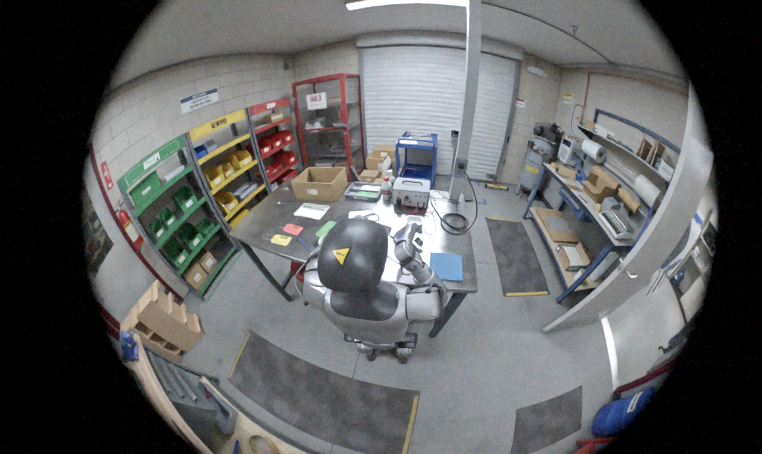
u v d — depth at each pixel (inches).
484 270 65.78
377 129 118.61
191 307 35.88
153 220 24.81
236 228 32.63
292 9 29.96
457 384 32.78
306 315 49.45
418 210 39.48
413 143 89.80
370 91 103.48
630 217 31.80
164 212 30.88
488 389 29.67
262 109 69.31
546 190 103.03
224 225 64.24
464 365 37.46
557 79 70.02
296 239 31.51
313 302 14.66
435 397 30.14
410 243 21.55
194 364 17.59
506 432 15.60
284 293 49.60
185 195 43.05
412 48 82.75
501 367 34.64
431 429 21.64
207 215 58.31
